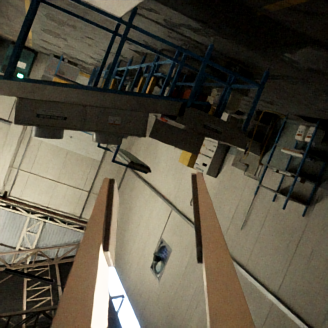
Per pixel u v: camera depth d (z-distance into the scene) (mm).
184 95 7464
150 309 11544
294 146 8024
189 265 10367
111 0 1109
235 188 9607
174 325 10039
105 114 4519
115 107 4550
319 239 6713
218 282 126
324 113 6474
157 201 13793
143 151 17075
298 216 7353
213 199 10387
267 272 7606
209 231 141
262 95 7055
